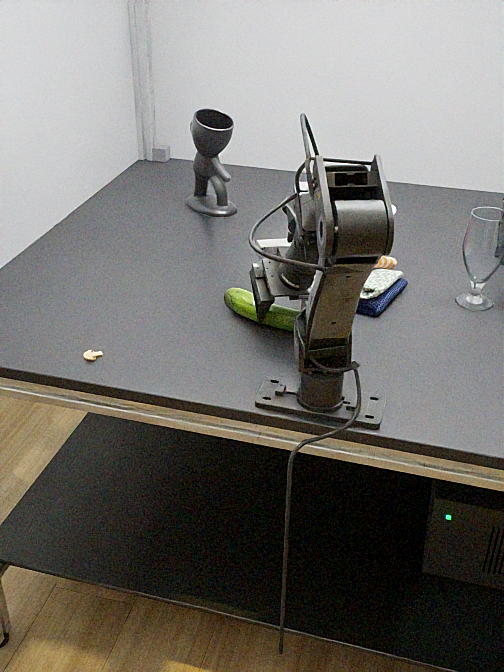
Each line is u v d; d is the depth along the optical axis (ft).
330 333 3.526
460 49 5.933
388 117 6.333
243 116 6.664
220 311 4.646
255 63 6.410
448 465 3.712
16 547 5.371
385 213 2.844
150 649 5.583
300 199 3.656
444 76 6.060
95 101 6.032
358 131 6.457
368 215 2.837
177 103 6.770
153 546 5.390
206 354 4.237
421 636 4.795
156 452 6.246
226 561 5.282
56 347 4.279
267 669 5.457
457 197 6.293
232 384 3.995
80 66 5.724
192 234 5.606
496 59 5.900
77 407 4.150
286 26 6.197
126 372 4.077
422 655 4.681
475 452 3.557
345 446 3.826
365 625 4.857
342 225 2.823
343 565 5.266
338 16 6.053
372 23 6.011
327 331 3.511
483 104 6.085
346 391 3.896
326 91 6.365
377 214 2.840
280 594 5.051
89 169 6.106
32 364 4.131
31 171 5.289
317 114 6.480
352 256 2.919
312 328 3.499
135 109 6.769
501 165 6.280
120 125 6.529
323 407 3.739
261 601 5.001
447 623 4.880
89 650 5.571
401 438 3.636
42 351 4.242
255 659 5.523
